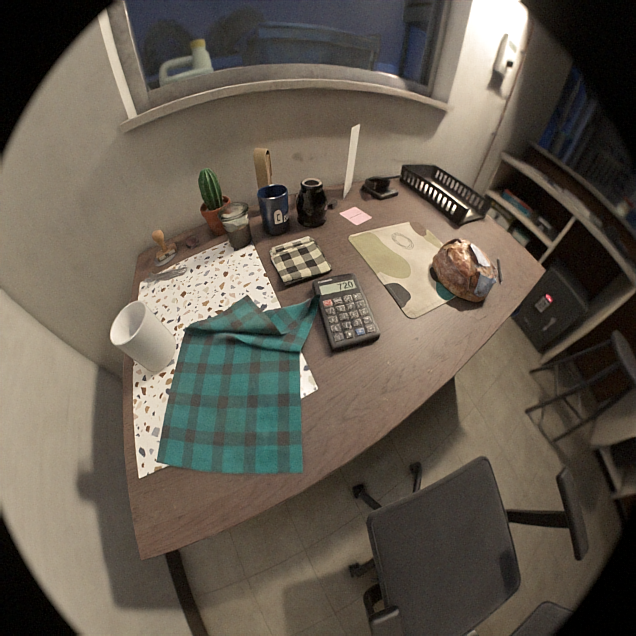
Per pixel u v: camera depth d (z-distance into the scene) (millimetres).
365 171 697
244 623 516
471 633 258
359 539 720
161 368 311
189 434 266
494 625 416
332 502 801
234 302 391
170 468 242
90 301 473
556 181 881
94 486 417
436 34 401
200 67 383
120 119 253
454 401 1026
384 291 416
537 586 452
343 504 797
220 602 552
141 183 378
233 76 365
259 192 450
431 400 1033
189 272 437
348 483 842
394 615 194
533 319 1168
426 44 457
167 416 276
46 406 338
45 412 329
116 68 187
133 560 412
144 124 293
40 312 359
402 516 427
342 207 589
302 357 336
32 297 318
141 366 316
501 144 856
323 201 480
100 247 405
